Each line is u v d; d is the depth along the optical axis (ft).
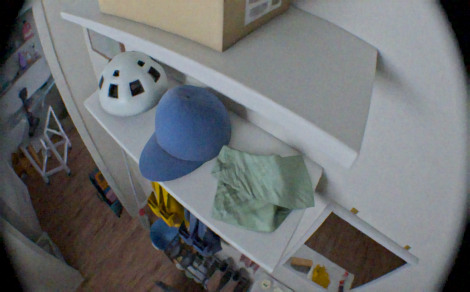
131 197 6.873
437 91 0.771
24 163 6.899
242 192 1.552
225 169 1.641
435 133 0.892
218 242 3.942
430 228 1.199
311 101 0.622
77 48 3.248
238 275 5.233
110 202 7.396
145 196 7.590
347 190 1.665
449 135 0.812
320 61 0.758
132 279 6.151
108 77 1.718
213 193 1.545
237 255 4.747
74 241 6.517
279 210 1.482
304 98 0.627
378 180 1.396
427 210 1.163
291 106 0.604
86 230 6.863
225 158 1.684
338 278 2.532
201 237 3.551
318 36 0.887
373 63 0.818
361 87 0.693
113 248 6.663
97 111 1.954
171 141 1.514
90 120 4.318
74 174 8.159
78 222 6.982
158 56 0.804
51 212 6.975
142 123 1.878
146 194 7.323
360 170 1.469
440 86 0.742
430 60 0.724
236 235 1.384
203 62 0.704
